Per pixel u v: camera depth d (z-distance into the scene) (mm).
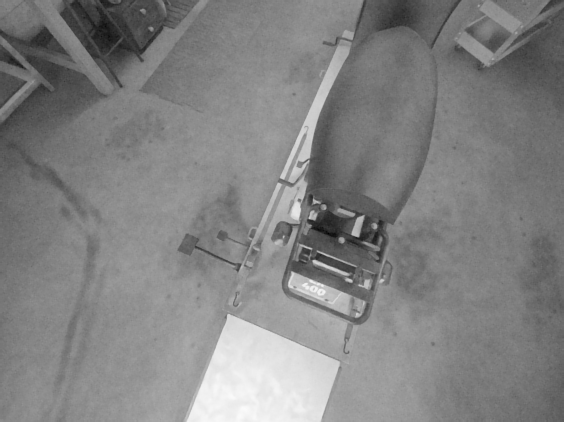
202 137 1726
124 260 1420
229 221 1523
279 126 1782
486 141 1803
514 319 1386
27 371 1220
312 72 1975
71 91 1823
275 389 1133
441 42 2151
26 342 1262
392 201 583
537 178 1710
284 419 1115
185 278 1398
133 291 1364
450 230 1555
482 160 1745
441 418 1215
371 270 548
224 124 1771
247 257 1247
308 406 1117
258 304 1208
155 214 1521
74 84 1847
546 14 1753
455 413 1224
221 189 1595
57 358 1243
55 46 1921
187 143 1705
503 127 1853
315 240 567
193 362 1258
